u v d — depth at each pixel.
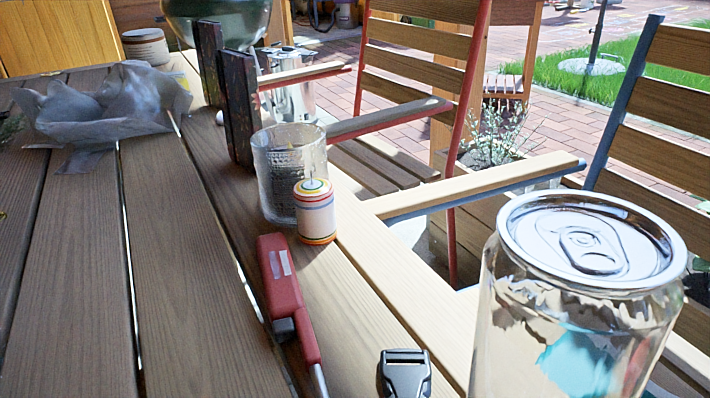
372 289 0.404
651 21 0.700
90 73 1.145
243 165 0.607
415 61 1.238
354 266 0.431
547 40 4.418
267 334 0.455
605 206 0.173
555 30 4.799
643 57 0.720
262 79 1.302
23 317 0.384
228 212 0.514
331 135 0.932
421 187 0.703
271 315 0.347
